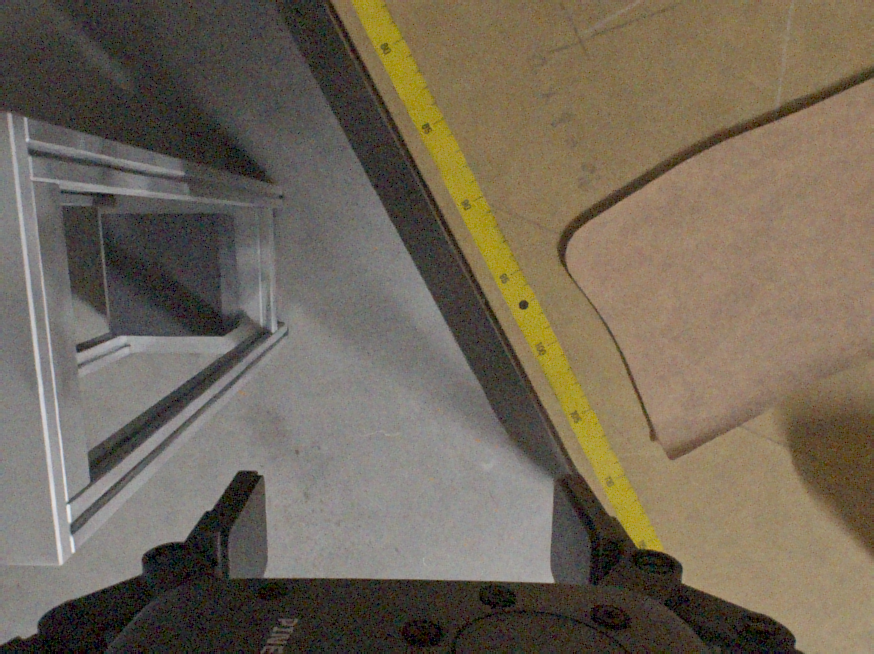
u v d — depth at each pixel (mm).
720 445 400
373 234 1251
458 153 371
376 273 1265
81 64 1210
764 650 116
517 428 1316
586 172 371
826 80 357
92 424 1351
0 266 406
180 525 1389
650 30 355
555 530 178
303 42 1187
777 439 398
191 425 713
